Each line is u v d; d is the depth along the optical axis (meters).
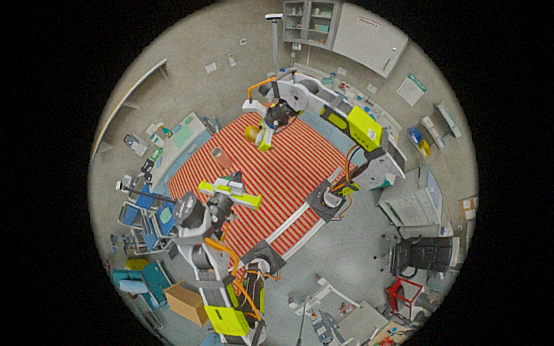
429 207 0.593
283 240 0.578
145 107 0.382
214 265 0.148
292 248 0.539
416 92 0.361
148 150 0.675
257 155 0.712
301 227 0.597
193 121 0.830
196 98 0.801
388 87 0.600
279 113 0.250
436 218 0.518
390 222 1.406
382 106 0.837
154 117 0.537
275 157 0.708
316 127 1.369
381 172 0.181
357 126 0.151
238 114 1.460
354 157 1.233
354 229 1.416
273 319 1.017
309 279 1.235
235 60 0.723
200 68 0.553
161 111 0.567
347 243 1.365
